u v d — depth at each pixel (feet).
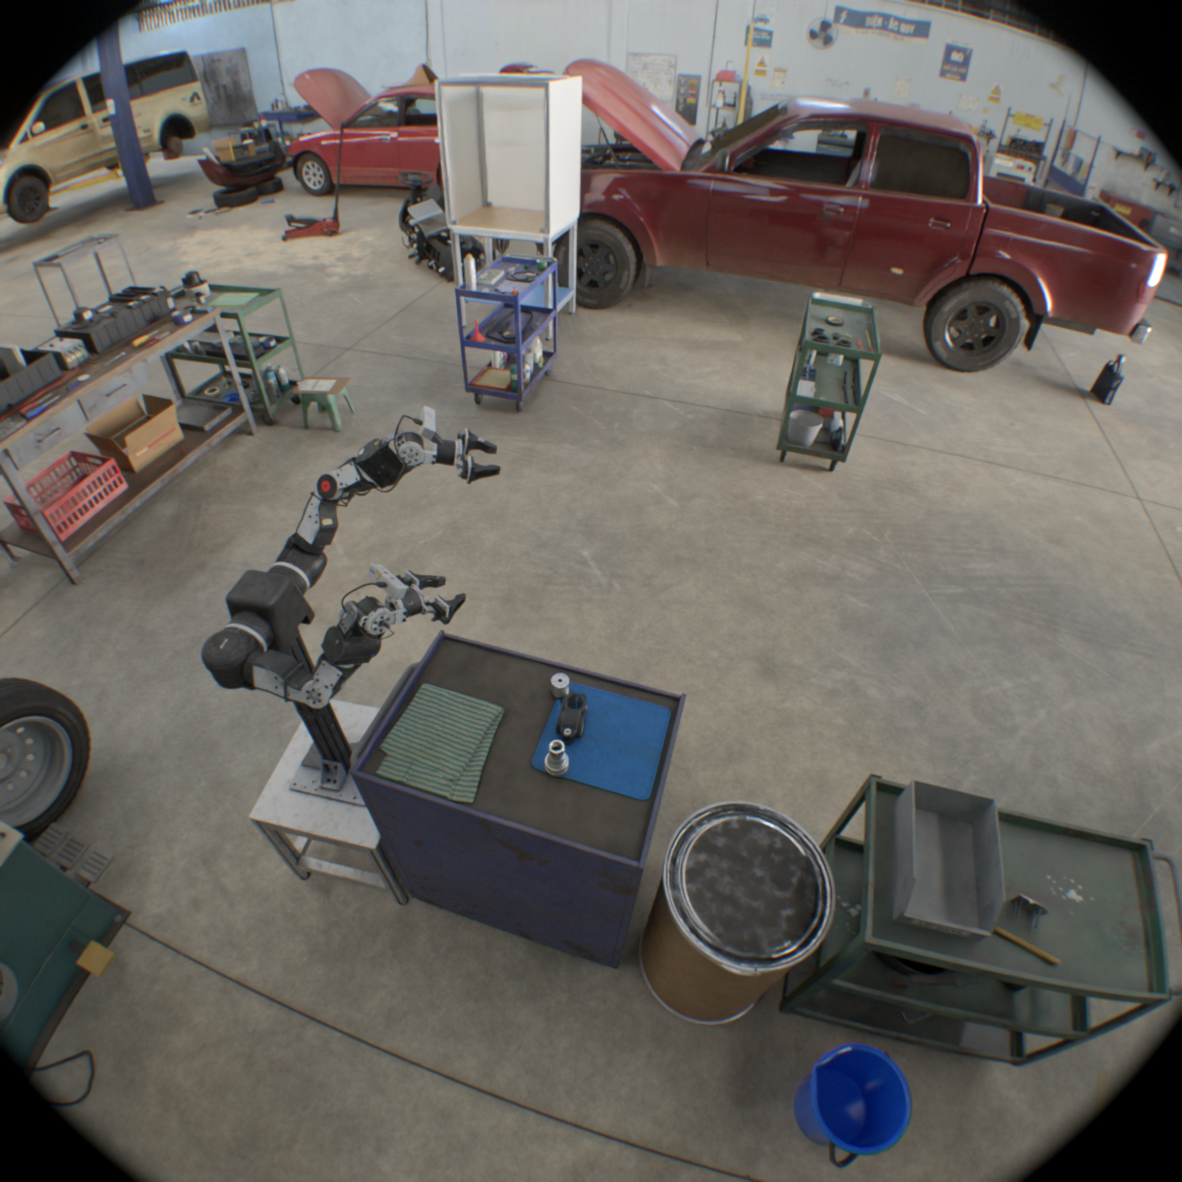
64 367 9.814
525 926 5.902
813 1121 4.931
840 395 12.199
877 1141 4.726
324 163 28.332
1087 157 27.062
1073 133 25.435
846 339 11.573
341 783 6.077
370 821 5.869
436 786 4.622
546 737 4.932
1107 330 14.564
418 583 4.262
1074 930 4.230
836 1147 4.954
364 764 4.739
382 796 4.729
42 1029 5.427
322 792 6.026
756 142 14.968
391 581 3.827
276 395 13.751
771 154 18.956
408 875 5.938
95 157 27.802
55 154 25.584
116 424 11.731
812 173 18.894
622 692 5.264
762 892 4.903
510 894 5.372
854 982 4.982
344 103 28.121
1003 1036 5.455
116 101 25.932
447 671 5.384
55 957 5.615
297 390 13.210
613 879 4.447
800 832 5.284
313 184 29.417
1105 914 4.295
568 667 5.402
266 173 29.654
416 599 4.083
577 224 17.170
